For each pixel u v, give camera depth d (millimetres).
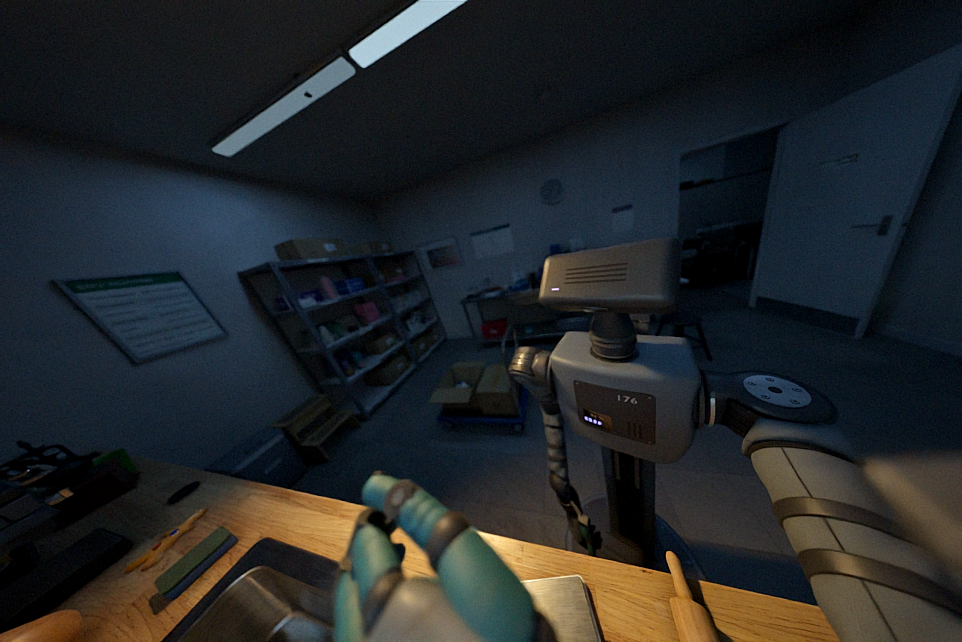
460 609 73
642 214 2371
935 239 1400
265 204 1904
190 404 1367
